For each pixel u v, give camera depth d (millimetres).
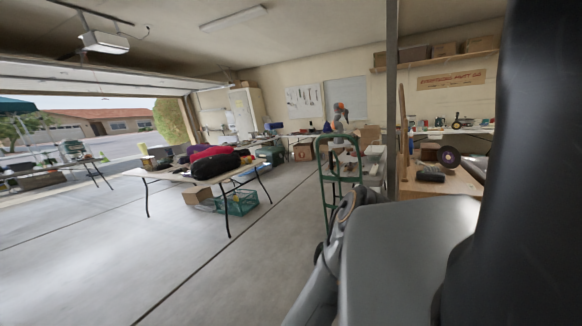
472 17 2903
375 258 126
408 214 173
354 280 112
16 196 3603
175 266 1525
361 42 3619
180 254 1658
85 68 2558
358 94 4190
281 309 1122
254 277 1359
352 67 4006
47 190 3808
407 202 194
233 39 2985
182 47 3137
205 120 5767
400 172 1164
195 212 2391
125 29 2400
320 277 271
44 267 1636
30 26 2157
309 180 3166
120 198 3063
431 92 3640
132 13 2070
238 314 1114
